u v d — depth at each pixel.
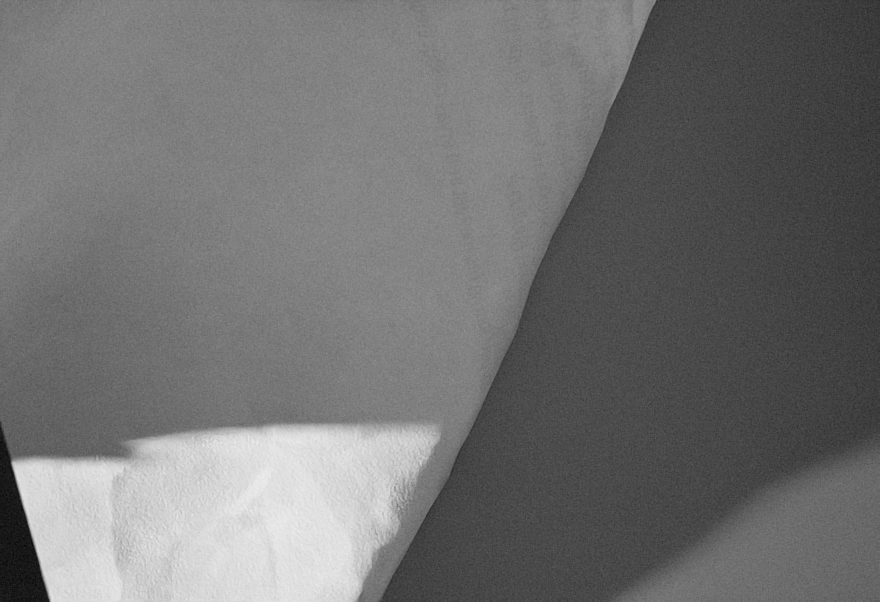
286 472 0.444
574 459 0.454
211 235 0.421
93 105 0.383
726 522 0.455
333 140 0.406
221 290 0.430
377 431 0.437
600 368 0.452
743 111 0.446
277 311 0.431
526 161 0.409
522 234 0.418
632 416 0.453
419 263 0.420
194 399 0.443
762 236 0.449
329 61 0.394
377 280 0.423
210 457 0.447
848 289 0.449
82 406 0.446
